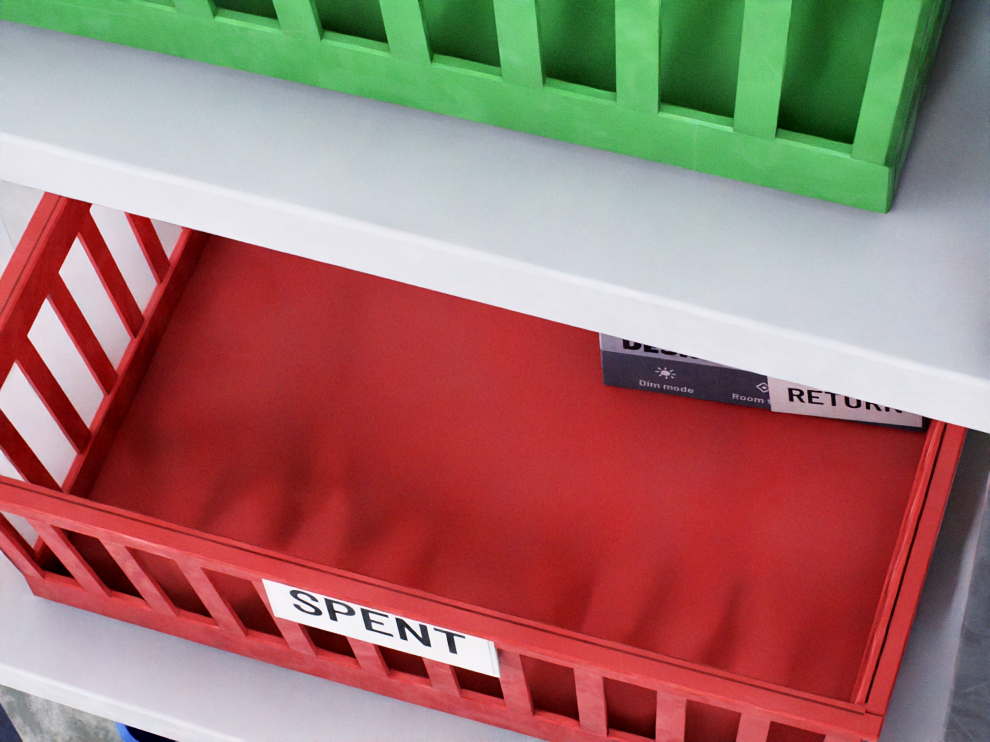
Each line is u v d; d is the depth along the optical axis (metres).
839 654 0.963
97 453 1.024
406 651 0.899
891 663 0.833
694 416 1.023
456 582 0.992
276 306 1.067
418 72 0.621
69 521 0.886
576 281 0.610
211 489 1.023
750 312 0.601
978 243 0.606
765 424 1.018
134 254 1.091
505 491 1.012
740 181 0.621
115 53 0.658
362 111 0.641
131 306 1.031
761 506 0.999
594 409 1.028
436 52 0.644
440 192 0.626
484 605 0.986
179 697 0.979
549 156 0.629
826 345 0.595
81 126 0.646
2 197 1.511
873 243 0.608
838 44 0.636
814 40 0.637
